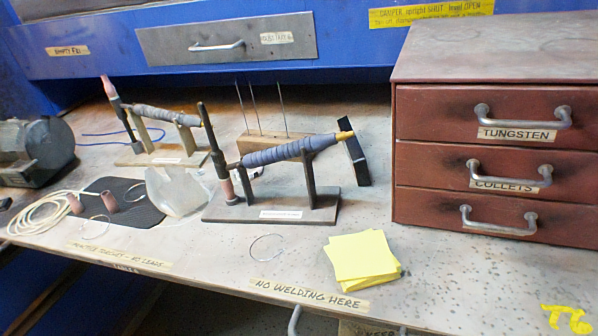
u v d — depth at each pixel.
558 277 0.420
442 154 0.433
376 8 0.621
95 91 1.277
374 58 0.675
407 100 0.409
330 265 0.491
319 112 0.877
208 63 0.804
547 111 0.361
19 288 1.074
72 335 1.255
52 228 0.662
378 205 0.574
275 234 0.552
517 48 0.418
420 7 0.597
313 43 0.694
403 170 0.467
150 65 0.858
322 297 0.451
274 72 1.291
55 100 1.141
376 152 0.697
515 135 0.387
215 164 0.572
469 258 0.464
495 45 0.438
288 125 0.847
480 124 0.394
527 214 0.437
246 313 1.495
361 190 0.611
